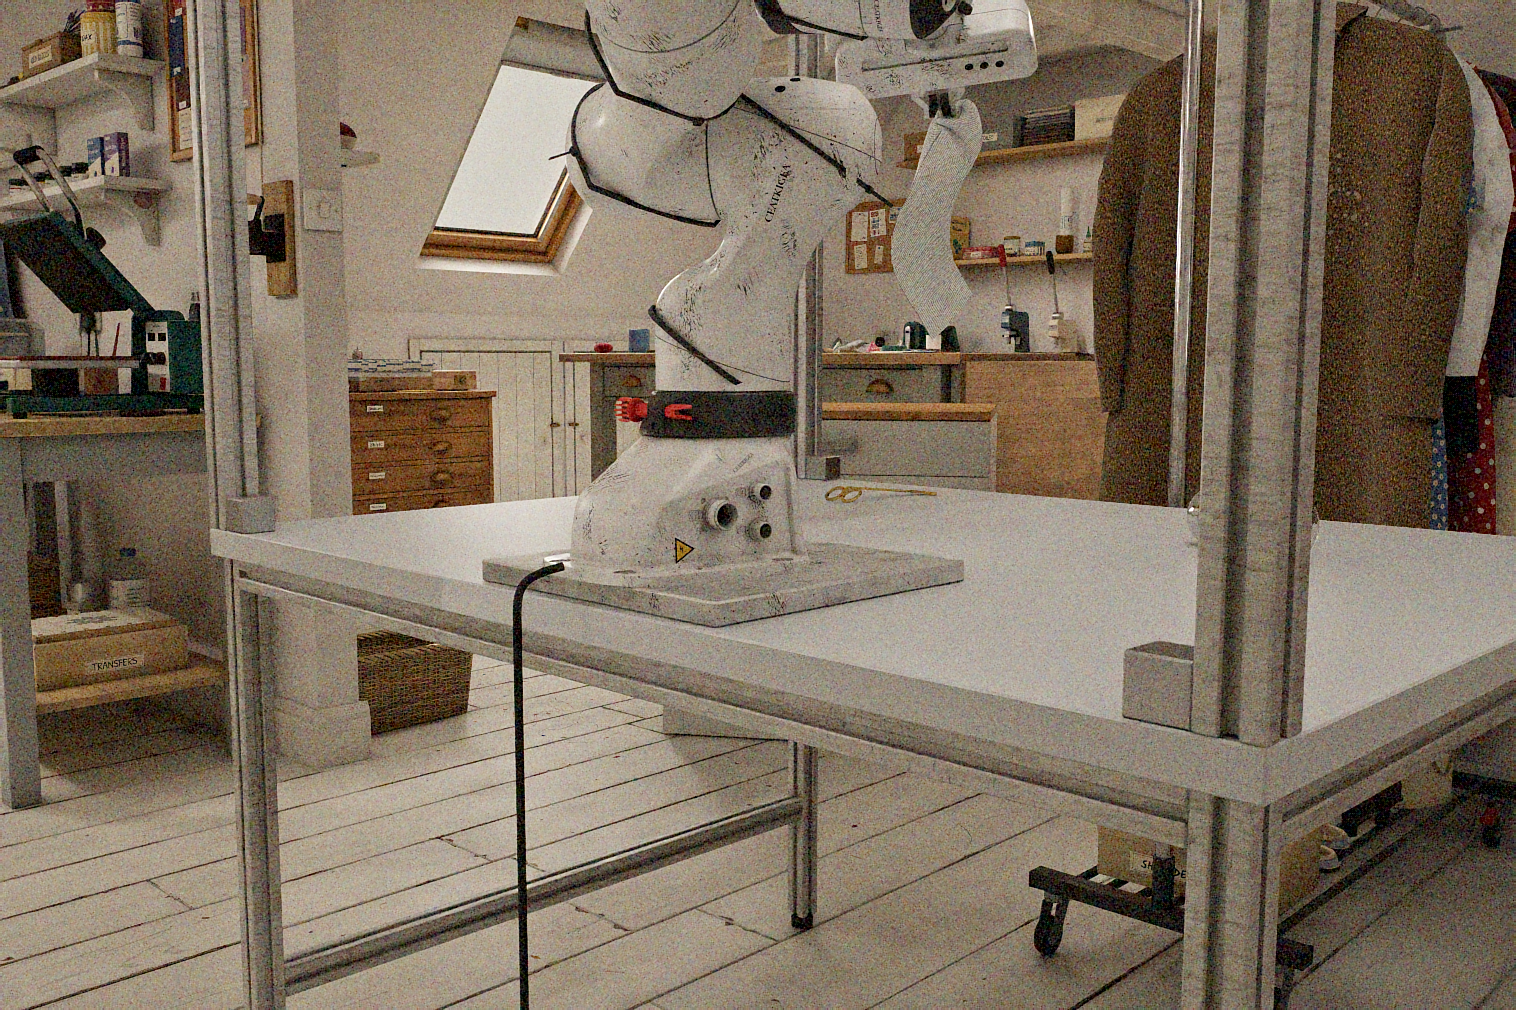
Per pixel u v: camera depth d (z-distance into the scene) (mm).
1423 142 1873
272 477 3085
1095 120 5846
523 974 1036
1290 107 621
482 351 6232
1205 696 673
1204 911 694
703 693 964
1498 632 932
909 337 6390
